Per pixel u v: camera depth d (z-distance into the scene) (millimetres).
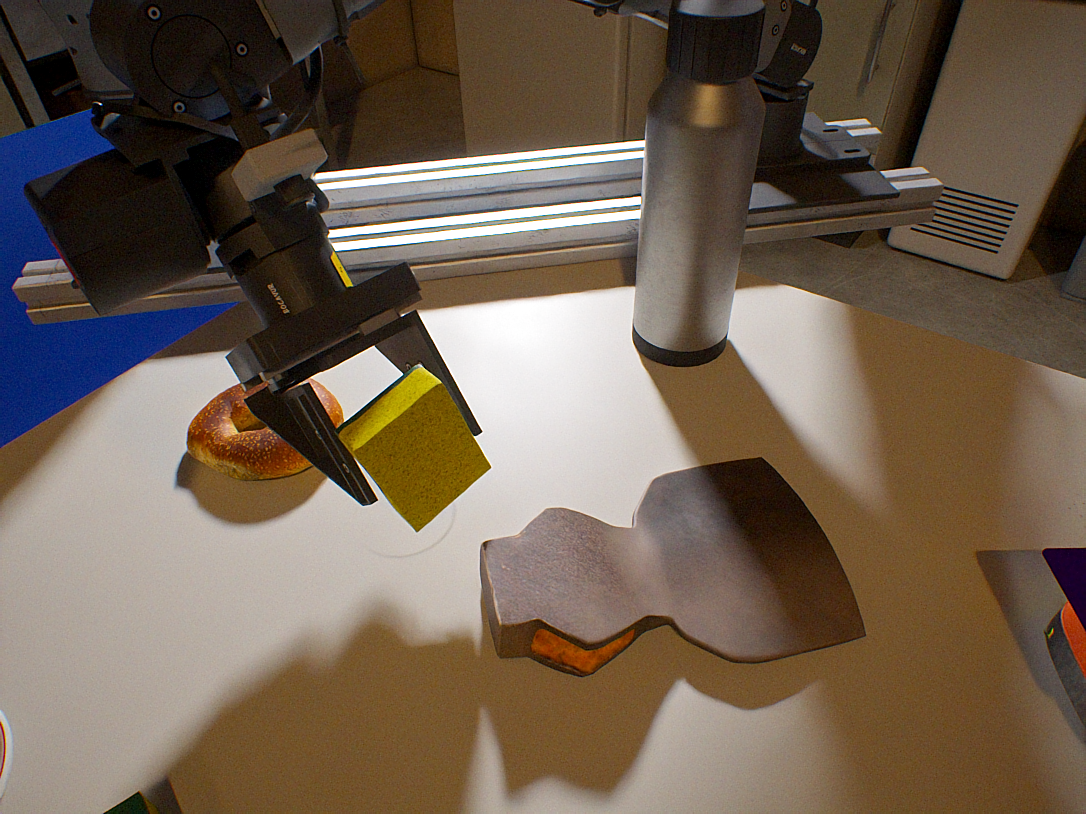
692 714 393
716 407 561
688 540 456
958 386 569
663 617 416
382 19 2973
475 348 621
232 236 405
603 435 543
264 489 516
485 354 614
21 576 470
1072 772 367
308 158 363
